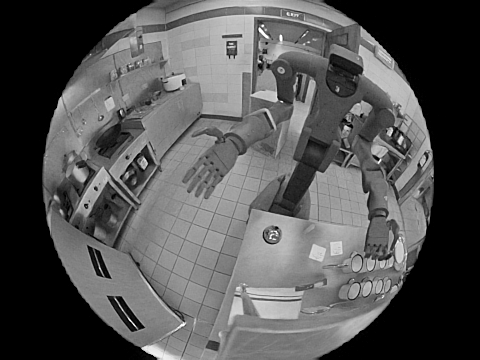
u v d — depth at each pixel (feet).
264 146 6.473
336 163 6.663
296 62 1.120
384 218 0.691
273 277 1.442
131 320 0.902
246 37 4.383
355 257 1.309
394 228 0.510
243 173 6.123
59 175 1.775
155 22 2.800
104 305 0.623
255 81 6.508
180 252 4.007
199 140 7.608
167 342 1.575
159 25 3.221
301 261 1.547
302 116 9.947
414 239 2.540
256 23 3.531
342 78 0.981
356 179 5.956
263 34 16.203
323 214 4.845
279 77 1.442
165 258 3.806
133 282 2.105
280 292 1.281
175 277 3.431
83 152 3.030
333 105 1.276
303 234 1.793
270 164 6.469
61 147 1.698
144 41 3.318
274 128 1.548
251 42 4.587
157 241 4.157
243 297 0.726
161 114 5.153
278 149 6.482
